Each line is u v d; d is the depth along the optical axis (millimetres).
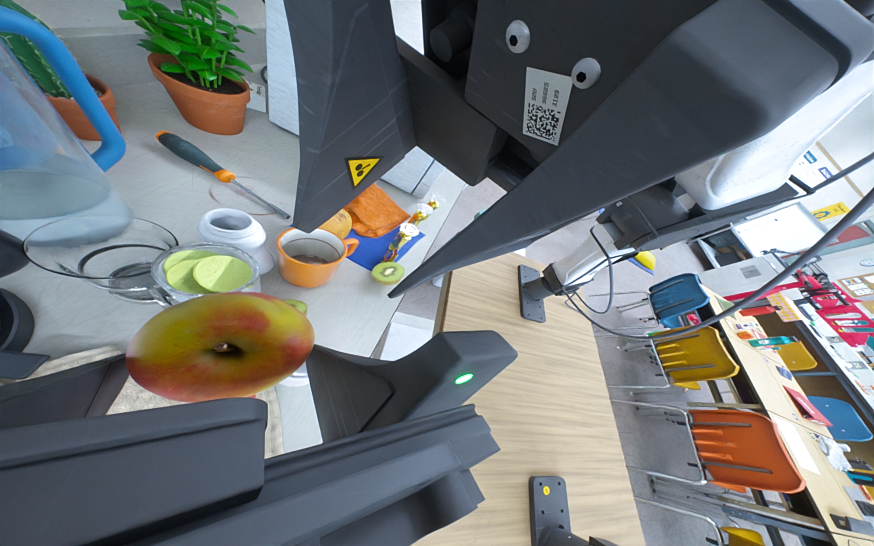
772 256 3577
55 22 339
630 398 1999
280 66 430
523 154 112
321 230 357
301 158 92
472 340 59
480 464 382
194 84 396
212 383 94
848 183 4738
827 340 3281
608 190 53
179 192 381
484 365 59
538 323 609
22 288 262
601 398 577
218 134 463
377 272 437
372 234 507
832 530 1110
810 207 5246
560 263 492
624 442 1730
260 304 106
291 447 295
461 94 82
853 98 142
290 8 62
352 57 68
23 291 261
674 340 1614
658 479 1656
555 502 396
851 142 4221
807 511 1320
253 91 513
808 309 3575
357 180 117
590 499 437
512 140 109
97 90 344
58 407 65
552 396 514
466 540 326
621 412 1869
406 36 425
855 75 121
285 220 439
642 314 2849
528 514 377
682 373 1528
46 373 235
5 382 226
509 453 412
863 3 81
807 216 4650
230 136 474
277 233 420
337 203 122
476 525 340
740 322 2083
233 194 419
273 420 296
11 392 55
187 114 424
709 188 230
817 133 169
